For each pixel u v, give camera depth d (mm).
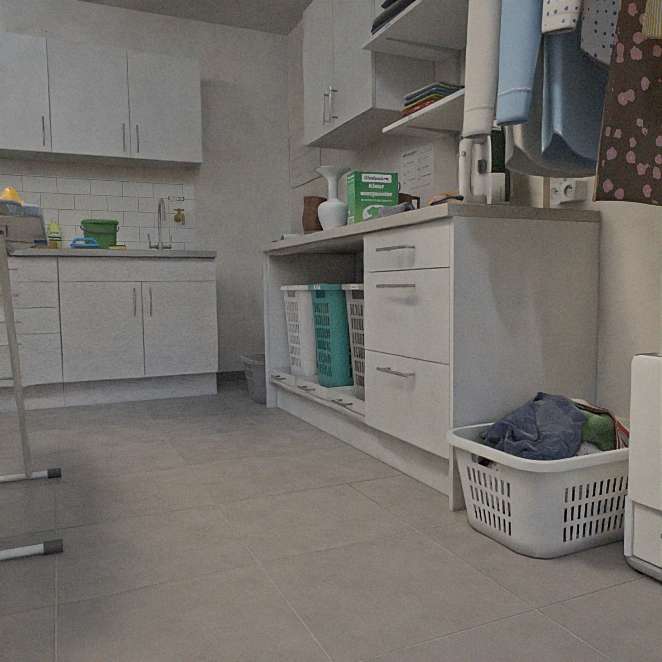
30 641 1172
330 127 3076
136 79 3793
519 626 1202
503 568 1449
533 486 1449
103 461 2402
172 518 1794
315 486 2066
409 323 1997
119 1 3917
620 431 1711
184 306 3732
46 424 3085
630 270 1893
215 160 4326
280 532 1680
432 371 1886
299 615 1253
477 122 1557
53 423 3106
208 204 4327
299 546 1587
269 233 4526
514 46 1422
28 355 3398
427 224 1874
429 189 2881
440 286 1826
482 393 1837
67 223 3955
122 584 1394
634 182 1297
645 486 1366
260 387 3528
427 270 1886
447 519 1758
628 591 1333
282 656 1113
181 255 3669
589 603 1285
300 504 1896
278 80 4474
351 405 2481
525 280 1874
